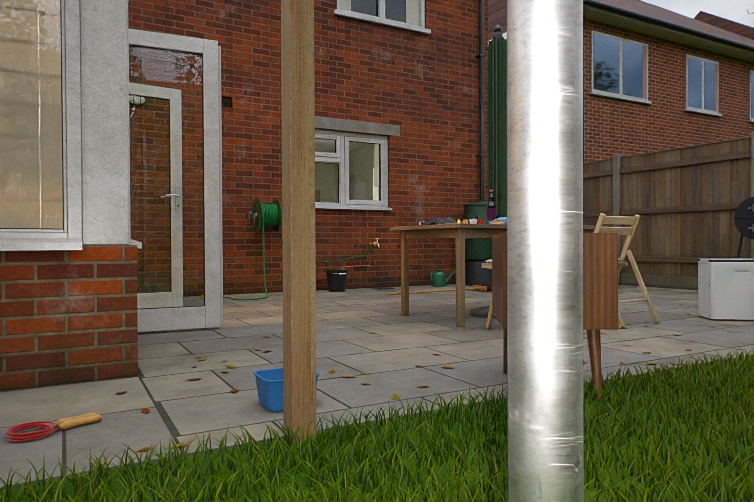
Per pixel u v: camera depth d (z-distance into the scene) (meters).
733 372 2.451
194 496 1.358
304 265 1.720
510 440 0.368
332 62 7.452
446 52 8.332
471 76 8.556
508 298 0.374
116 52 2.578
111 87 2.569
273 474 1.456
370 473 1.487
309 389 1.730
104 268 2.532
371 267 7.748
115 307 2.554
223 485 1.343
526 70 0.353
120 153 2.588
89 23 2.526
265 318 4.603
